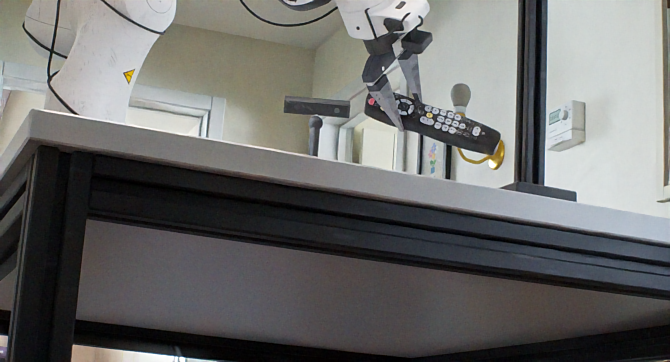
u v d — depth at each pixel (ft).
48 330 2.597
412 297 4.584
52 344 2.566
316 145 7.184
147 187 2.754
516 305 4.616
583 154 9.630
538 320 5.025
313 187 2.868
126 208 2.694
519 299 4.452
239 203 2.835
